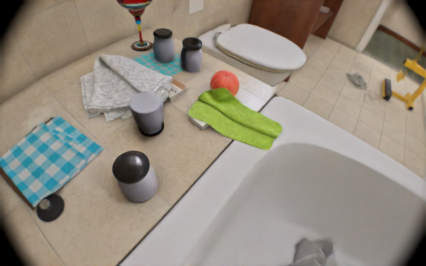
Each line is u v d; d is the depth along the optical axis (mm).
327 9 1927
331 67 1846
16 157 397
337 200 628
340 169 545
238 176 441
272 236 760
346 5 1949
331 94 1580
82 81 568
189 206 390
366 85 1736
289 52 1001
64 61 611
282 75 985
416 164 1224
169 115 529
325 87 1629
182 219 374
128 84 533
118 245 333
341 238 714
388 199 515
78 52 634
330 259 705
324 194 641
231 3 1185
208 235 384
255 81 656
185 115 534
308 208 717
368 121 1432
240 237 681
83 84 564
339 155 519
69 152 423
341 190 593
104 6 616
